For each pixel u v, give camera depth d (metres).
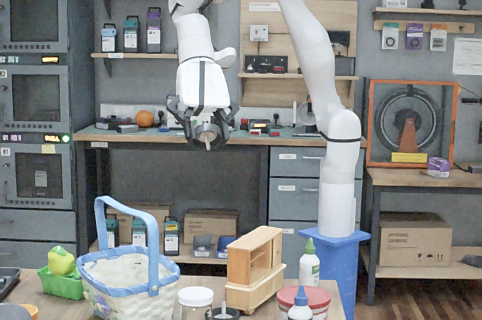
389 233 3.646
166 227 3.624
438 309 3.535
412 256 3.673
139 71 3.950
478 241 4.064
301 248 3.532
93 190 4.002
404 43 3.856
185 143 3.472
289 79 3.902
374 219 3.499
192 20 1.391
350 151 1.720
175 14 1.445
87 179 3.862
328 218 1.752
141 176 4.070
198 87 1.342
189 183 4.066
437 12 3.612
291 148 3.433
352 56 3.862
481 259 3.663
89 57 3.827
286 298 1.217
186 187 4.072
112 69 3.953
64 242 3.958
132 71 3.951
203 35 1.386
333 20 3.827
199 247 3.719
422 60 3.871
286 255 3.543
